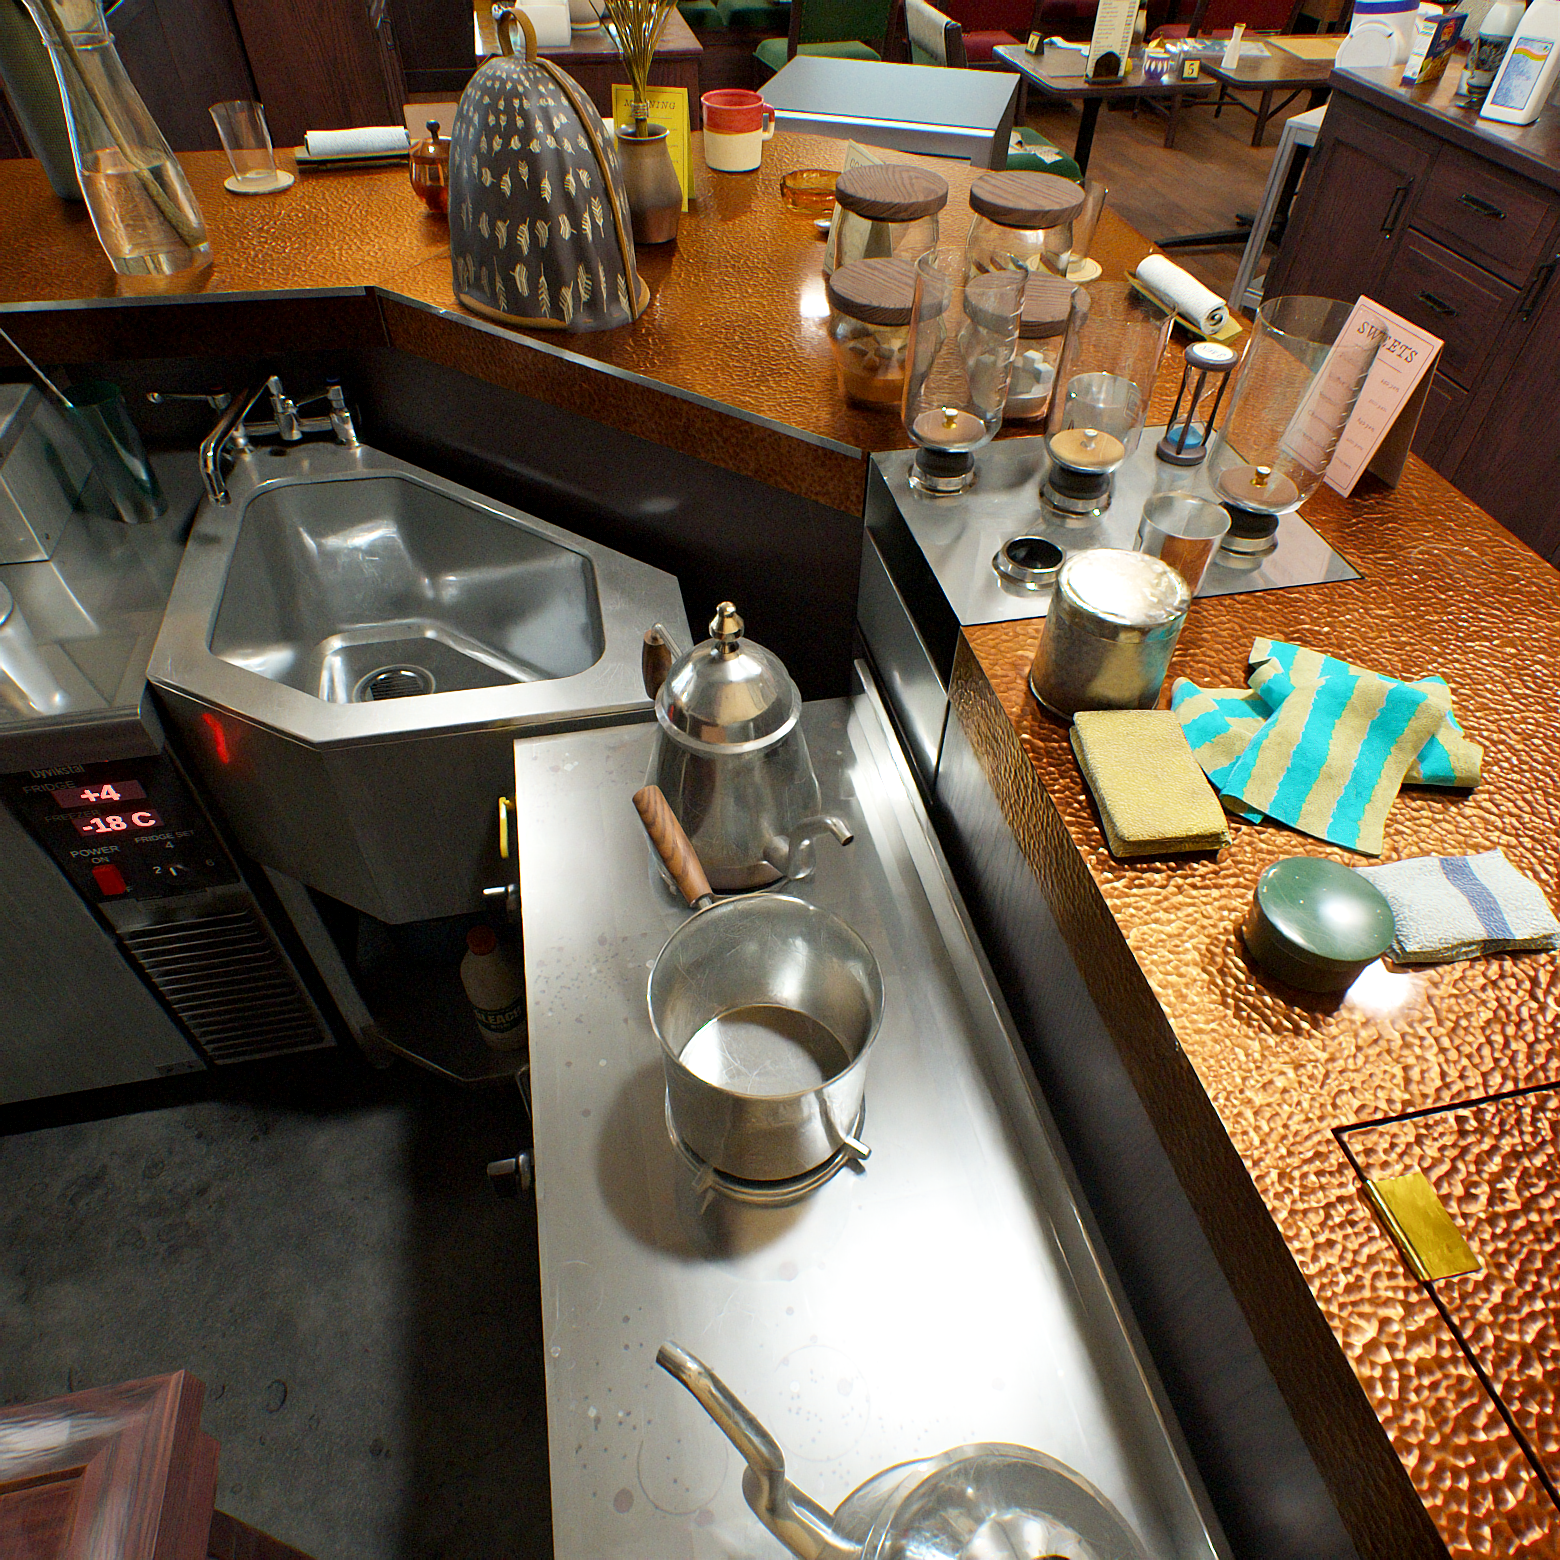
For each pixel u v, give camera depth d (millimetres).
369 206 1364
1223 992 556
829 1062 751
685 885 714
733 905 696
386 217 1337
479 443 1273
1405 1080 522
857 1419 618
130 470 1233
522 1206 1491
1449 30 2518
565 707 1015
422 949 1558
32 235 1275
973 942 795
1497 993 559
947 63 3302
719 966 734
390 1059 1632
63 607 1139
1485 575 827
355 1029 1536
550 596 1293
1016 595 798
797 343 1100
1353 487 898
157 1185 1503
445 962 1591
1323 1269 459
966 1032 798
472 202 1060
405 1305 1397
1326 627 777
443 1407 1315
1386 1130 504
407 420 1325
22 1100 1467
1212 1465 566
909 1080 770
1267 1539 520
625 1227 693
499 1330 1378
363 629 1467
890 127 2353
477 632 1435
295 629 1390
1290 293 2972
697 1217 698
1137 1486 597
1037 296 928
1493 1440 415
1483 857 602
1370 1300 450
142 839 1174
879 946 851
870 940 855
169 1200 1488
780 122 2404
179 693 1038
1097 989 622
